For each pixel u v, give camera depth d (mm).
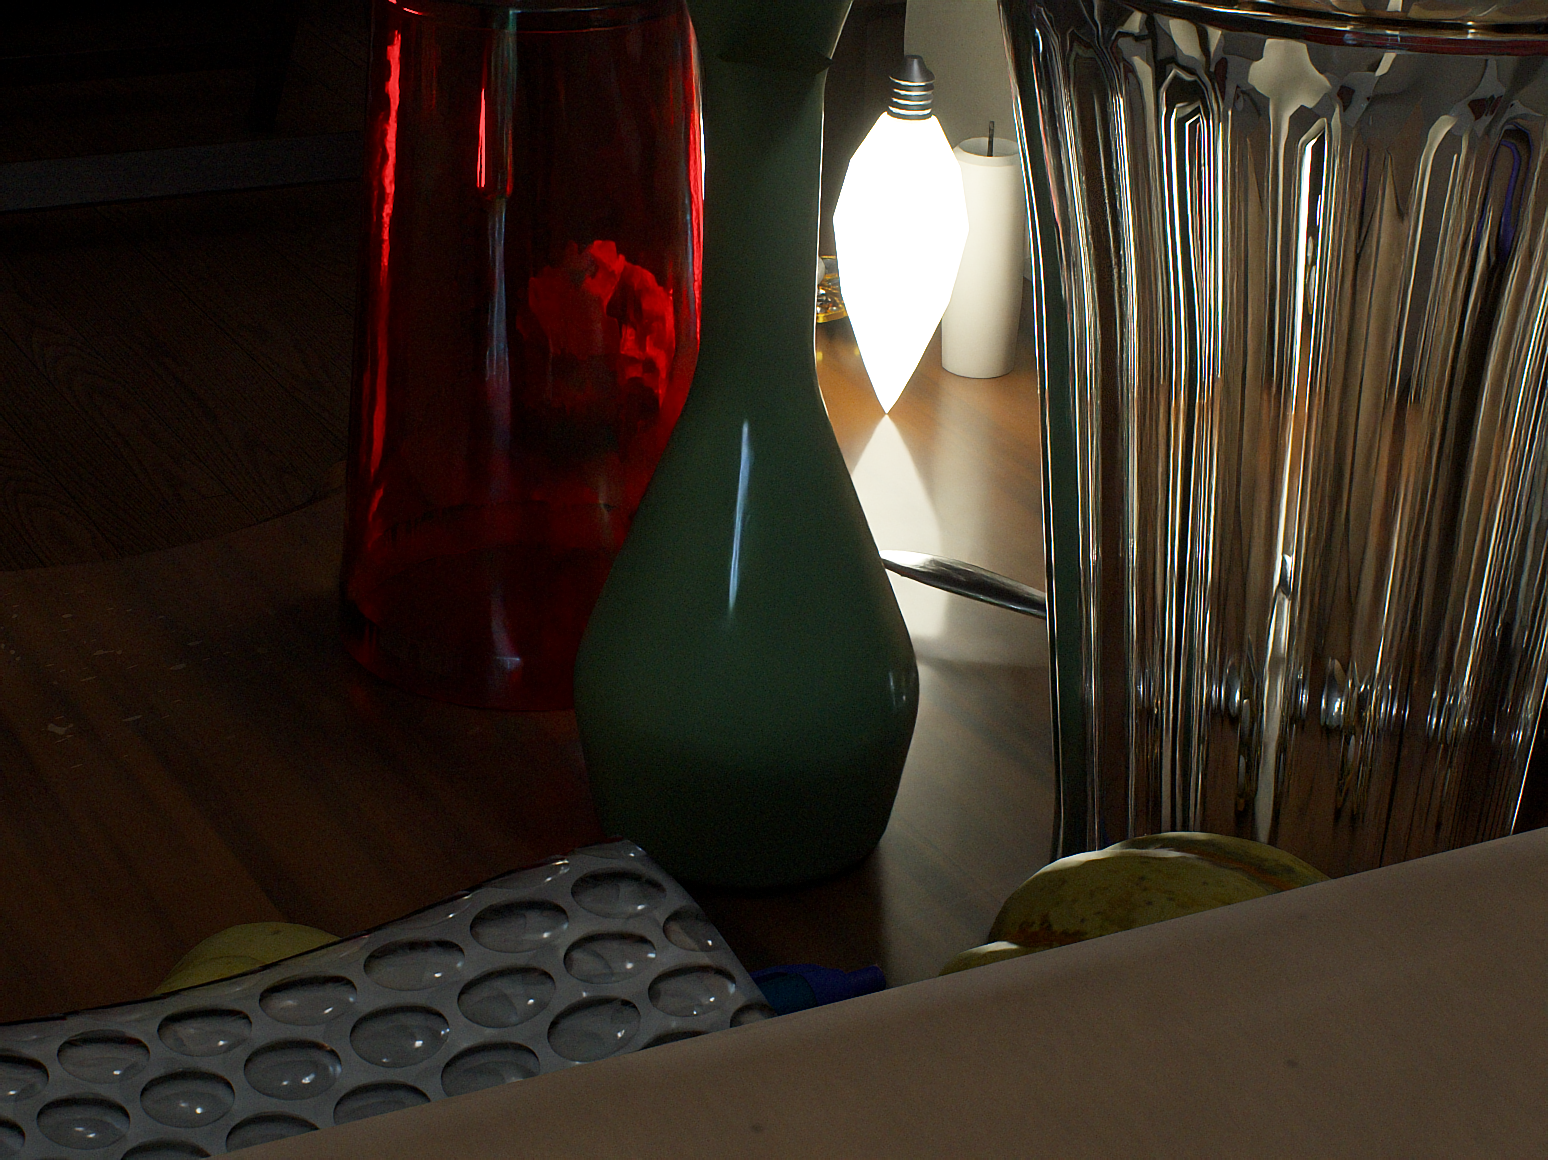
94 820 719
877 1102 184
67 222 3279
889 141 894
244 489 2735
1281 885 530
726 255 663
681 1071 184
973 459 905
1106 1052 189
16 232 3250
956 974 194
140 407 2878
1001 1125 183
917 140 893
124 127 3541
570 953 389
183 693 772
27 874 699
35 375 2934
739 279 664
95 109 3592
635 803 694
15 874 698
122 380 2930
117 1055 367
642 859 702
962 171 934
